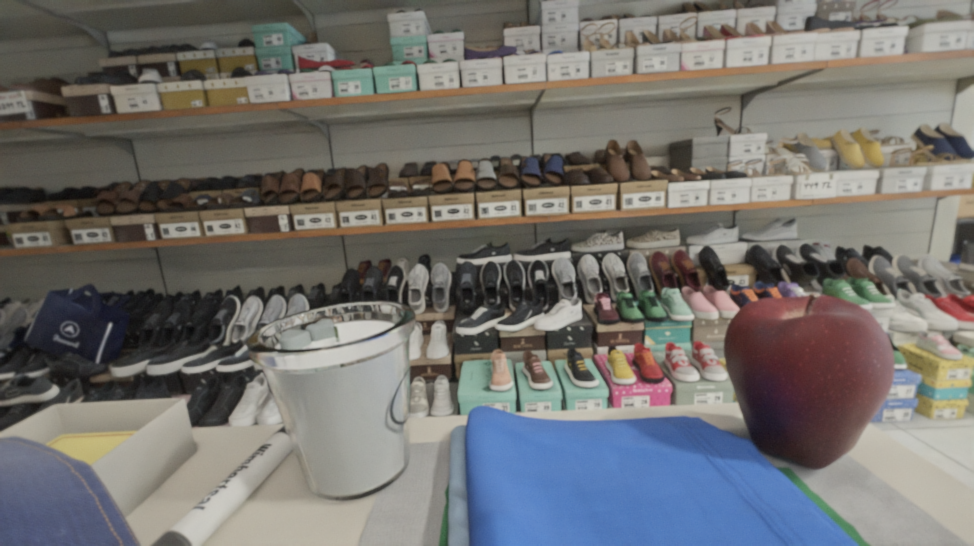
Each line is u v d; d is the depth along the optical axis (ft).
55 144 8.760
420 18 7.143
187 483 0.865
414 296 7.406
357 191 7.340
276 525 0.739
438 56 7.291
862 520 0.666
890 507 0.687
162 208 7.337
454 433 0.915
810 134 8.383
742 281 7.464
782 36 6.091
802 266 6.806
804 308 0.802
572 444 0.809
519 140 8.534
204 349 6.721
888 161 7.508
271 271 9.269
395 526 0.716
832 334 0.684
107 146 8.774
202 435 1.038
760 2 7.434
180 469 0.912
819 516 0.625
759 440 0.809
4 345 7.632
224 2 7.347
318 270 9.234
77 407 0.950
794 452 0.763
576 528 0.617
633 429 0.844
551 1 7.050
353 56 8.254
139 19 7.794
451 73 6.370
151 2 7.126
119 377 6.553
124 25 8.010
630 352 6.272
